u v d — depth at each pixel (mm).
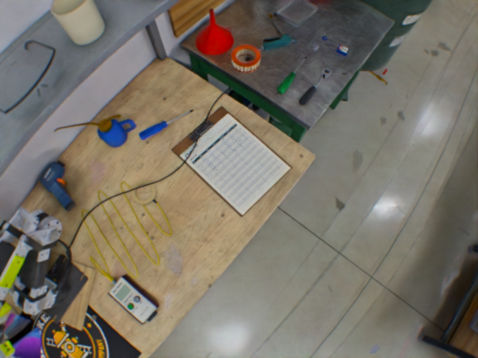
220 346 1570
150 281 820
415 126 1955
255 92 999
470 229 1758
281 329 1601
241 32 1055
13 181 790
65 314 772
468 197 1820
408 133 1938
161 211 871
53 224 633
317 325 1607
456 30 2261
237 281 1674
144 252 839
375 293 1655
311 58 1027
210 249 848
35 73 480
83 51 491
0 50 504
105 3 527
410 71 2087
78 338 763
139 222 862
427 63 2121
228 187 893
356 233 1753
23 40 506
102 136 845
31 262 612
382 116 1967
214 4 1030
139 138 935
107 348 760
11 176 770
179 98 975
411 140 1924
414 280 1672
